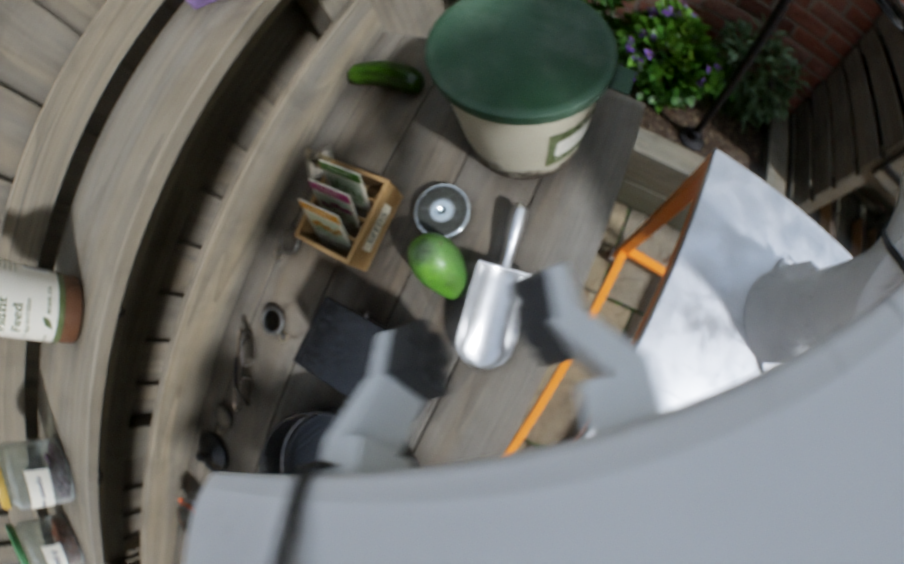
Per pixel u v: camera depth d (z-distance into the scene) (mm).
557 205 488
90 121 284
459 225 490
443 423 465
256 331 543
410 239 518
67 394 226
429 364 99
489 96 329
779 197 434
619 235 1298
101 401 229
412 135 549
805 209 814
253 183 498
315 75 511
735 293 431
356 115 578
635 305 1238
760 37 480
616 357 59
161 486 458
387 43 599
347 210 461
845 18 442
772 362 373
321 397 502
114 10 209
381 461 81
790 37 686
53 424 232
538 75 324
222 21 256
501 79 330
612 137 489
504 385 460
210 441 507
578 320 70
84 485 204
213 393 542
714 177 464
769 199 438
